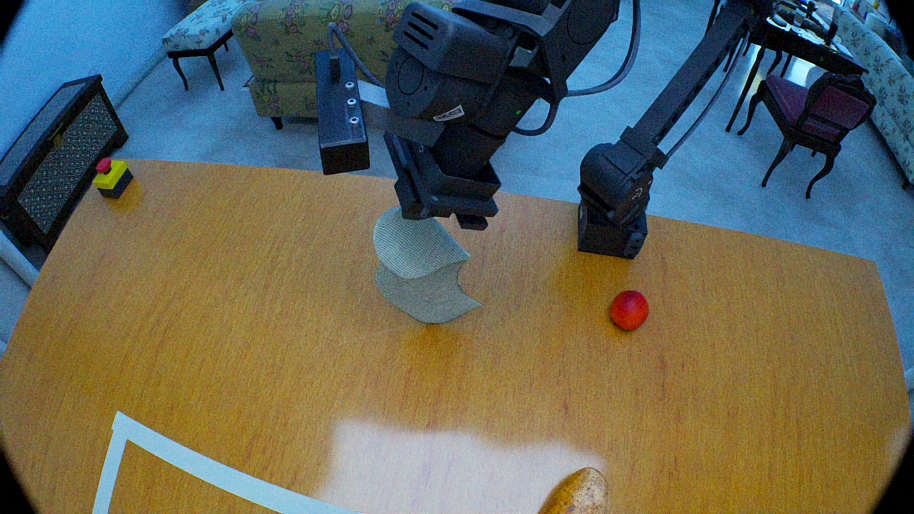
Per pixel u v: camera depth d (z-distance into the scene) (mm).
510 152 1934
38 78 1559
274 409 534
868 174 1991
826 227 1705
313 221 720
